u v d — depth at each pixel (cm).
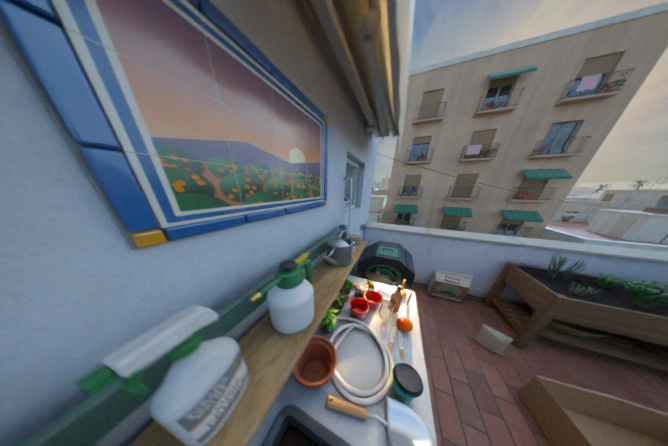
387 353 62.0
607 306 98.2
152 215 22.9
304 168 56.6
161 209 24.0
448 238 173.0
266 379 27.9
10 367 16.5
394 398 49.7
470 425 86.9
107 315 21.8
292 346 33.7
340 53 56.3
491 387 103.6
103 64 17.4
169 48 21.6
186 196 26.5
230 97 29.8
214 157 29.3
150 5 19.5
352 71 65.0
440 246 179.6
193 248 29.9
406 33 43.1
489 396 99.1
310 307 37.0
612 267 129.7
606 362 119.5
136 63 19.4
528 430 85.3
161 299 27.0
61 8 14.9
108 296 21.6
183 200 26.3
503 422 88.1
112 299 21.9
